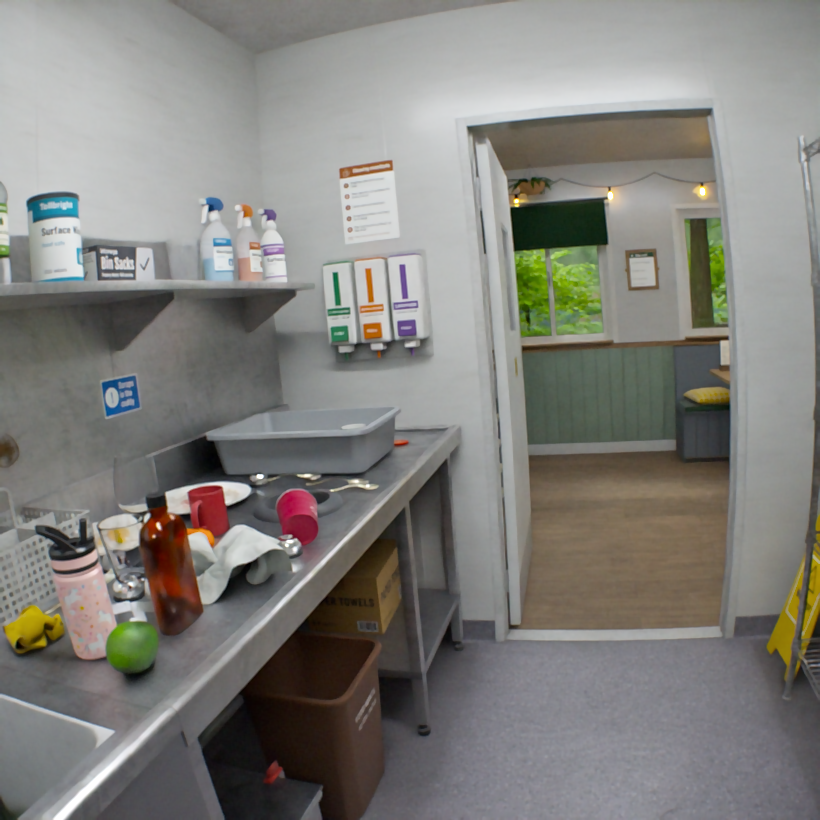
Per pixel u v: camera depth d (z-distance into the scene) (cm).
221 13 181.5
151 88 162.4
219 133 200.5
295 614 96.9
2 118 111.4
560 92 196.7
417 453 191.8
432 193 215.5
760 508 204.4
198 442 184.3
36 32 117.3
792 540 202.8
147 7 155.8
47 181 126.9
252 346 222.5
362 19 202.4
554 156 453.4
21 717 66.6
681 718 174.5
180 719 65.8
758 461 201.9
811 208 144.4
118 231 153.3
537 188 451.4
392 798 156.3
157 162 168.2
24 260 121.5
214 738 180.2
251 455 177.6
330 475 174.1
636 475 446.7
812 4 165.7
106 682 72.2
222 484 166.9
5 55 109.9
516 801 150.3
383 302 218.0
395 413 191.7
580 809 143.3
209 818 67.9
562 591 278.5
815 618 172.7
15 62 112.8
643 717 179.0
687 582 268.7
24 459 121.4
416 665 180.4
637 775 152.7
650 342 495.7
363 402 236.8
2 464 115.2
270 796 117.9
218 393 200.2
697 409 449.9
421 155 213.8
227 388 205.6
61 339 133.7
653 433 508.5
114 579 107.5
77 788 50.0
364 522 129.8
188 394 184.0
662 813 135.8
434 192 215.2
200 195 190.9
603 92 192.8
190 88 181.8
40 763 67.8
